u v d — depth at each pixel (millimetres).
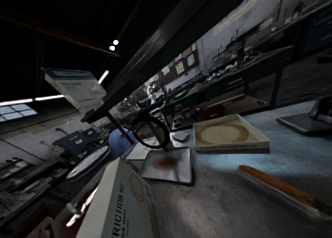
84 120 520
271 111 359
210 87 1251
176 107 1610
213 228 188
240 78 1102
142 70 252
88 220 126
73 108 5030
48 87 4192
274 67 978
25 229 1518
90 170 1096
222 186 235
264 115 359
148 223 191
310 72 1660
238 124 378
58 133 4307
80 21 2563
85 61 3852
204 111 1773
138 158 556
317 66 1706
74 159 3928
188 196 253
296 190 171
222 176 253
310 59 2002
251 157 258
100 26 2833
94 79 512
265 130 306
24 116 3668
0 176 3075
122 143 1161
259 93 1865
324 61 1069
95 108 412
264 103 1233
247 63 1175
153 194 311
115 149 1193
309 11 1889
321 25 1902
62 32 1929
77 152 4030
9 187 2809
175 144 487
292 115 292
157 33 318
